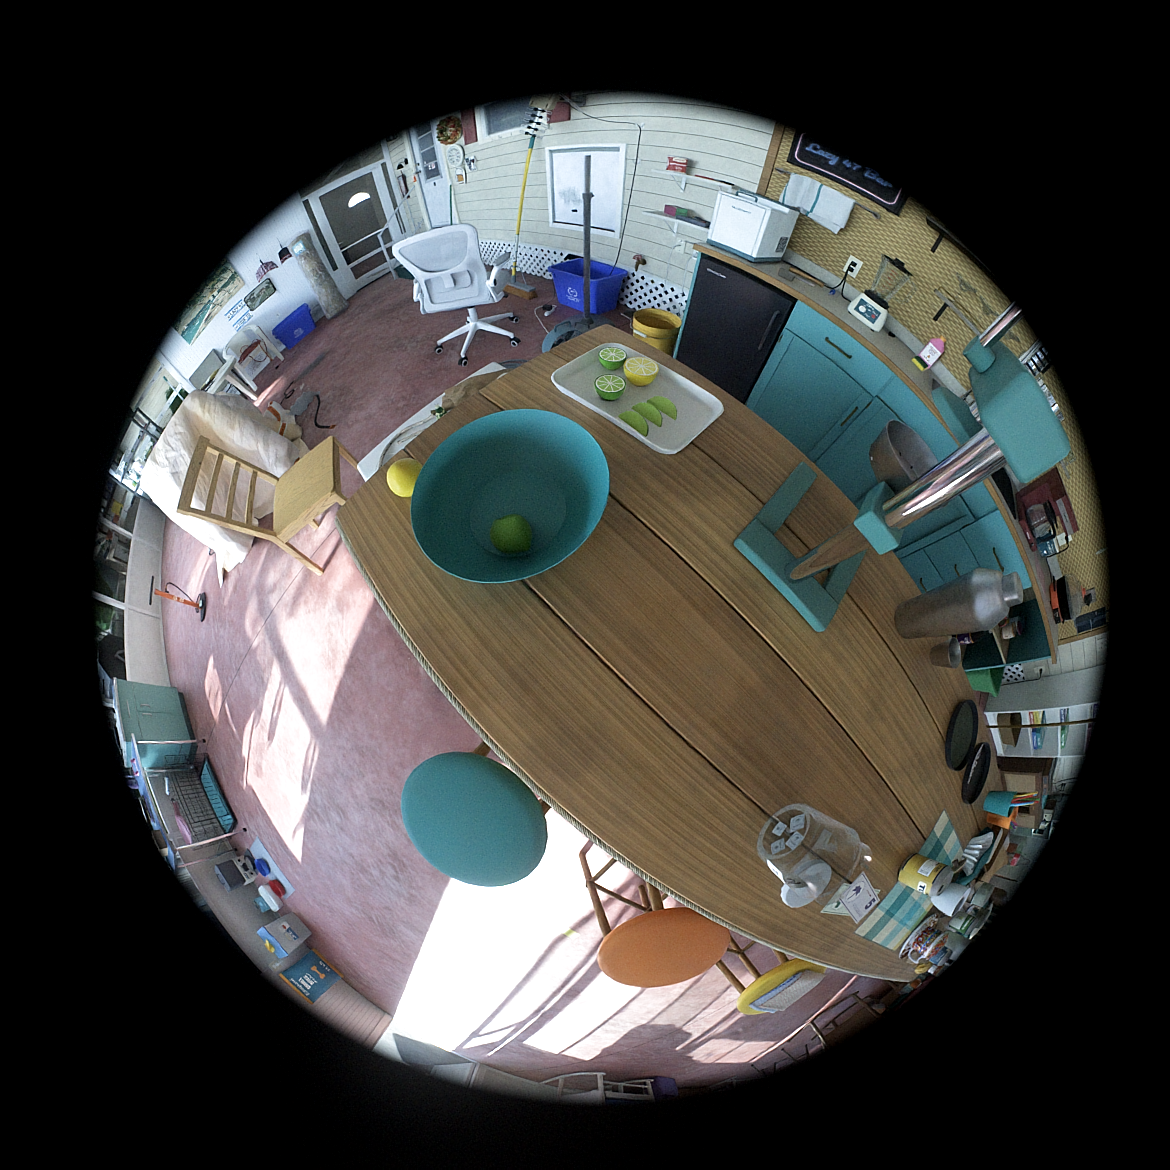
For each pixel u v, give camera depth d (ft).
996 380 0.182
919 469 0.745
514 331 5.806
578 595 1.286
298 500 3.084
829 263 2.286
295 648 4.024
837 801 1.087
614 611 1.275
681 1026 2.279
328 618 4.178
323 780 3.533
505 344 5.666
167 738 2.054
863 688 1.217
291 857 2.957
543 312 6.040
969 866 0.682
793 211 1.571
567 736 1.160
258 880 2.462
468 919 3.126
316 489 3.120
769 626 1.277
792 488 1.363
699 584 1.310
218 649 3.848
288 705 3.778
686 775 1.132
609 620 1.266
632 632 1.258
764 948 2.960
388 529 1.335
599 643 1.245
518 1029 2.176
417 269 3.132
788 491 1.357
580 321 5.537
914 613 1.146
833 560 0.946
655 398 1.491
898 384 2.339
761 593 1.309
